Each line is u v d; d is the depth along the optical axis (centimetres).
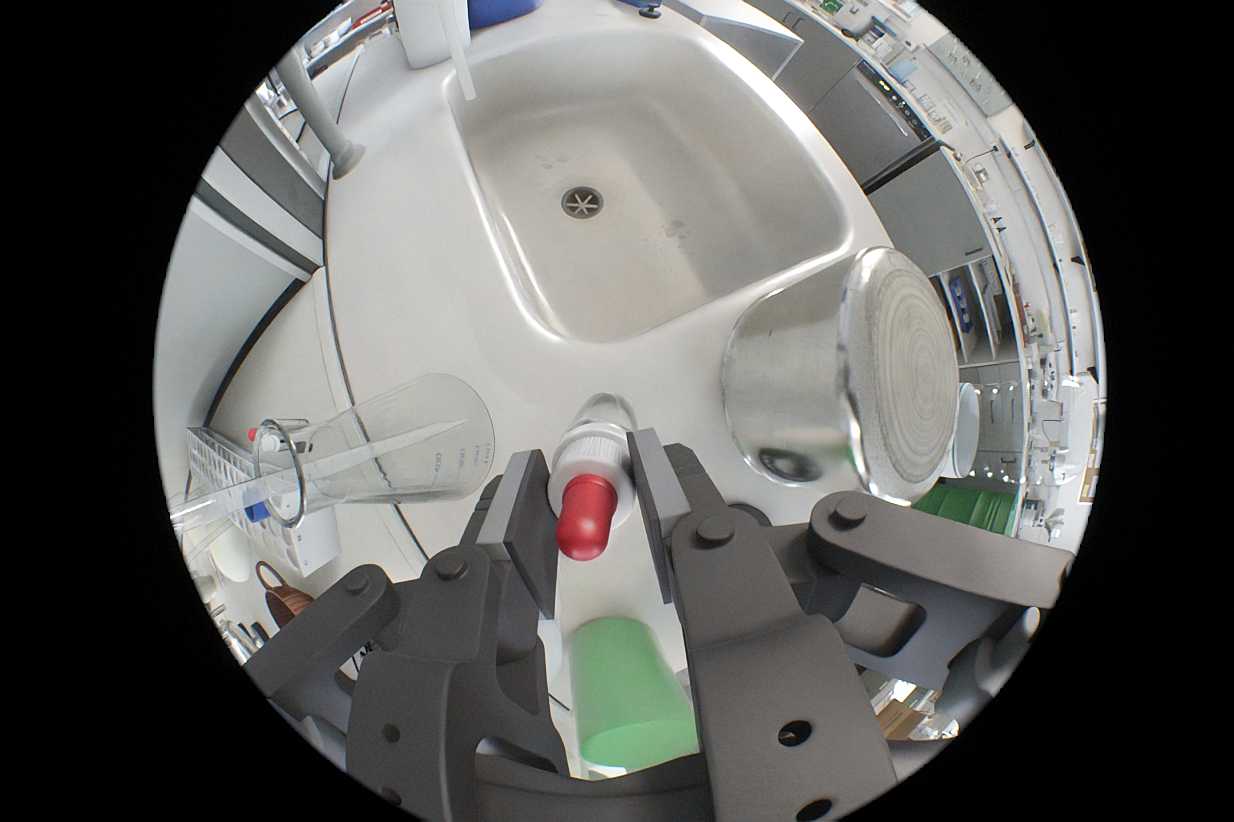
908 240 120.7
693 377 27.1
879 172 117.9
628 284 47.2
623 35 30.7
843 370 14.1
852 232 32.5
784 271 30.1
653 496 5.2
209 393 12.0
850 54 68.5
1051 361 49.2
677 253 48.9
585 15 28.4
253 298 14.1
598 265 46.6
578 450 7.7
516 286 25.3
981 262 93.4
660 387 26.5
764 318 23.4
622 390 25.8
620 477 7.3
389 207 22.7
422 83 23.0
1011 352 77.2
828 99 110.8
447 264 23.9
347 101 20.0
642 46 34.5
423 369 23.2
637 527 25.6
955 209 77.7
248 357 17.6
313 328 20.7
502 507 5.4
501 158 44.6
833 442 15.4
